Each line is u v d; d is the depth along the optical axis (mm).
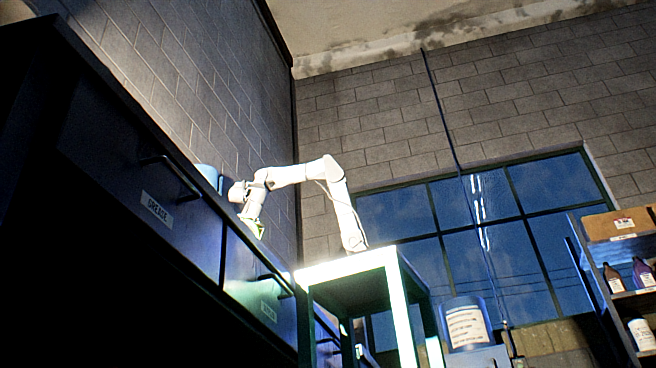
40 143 751
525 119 4965
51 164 762
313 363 1427
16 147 698
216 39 3734
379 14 5537
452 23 5731
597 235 3721
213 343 1330
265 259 1421
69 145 777
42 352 1234
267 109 4532
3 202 655
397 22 5648
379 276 1661
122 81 2390
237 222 1288
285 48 5613
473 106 5179
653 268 3903
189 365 1426
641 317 3710
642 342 3247
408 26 5704
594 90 5034
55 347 1224
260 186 1958
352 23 5580
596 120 4815
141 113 978
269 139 4367
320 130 5349
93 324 1160
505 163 4800
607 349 3622
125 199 879
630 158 4510
